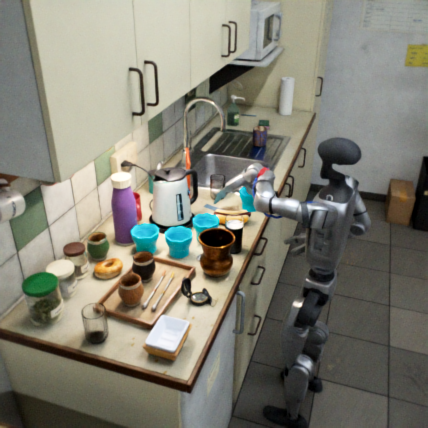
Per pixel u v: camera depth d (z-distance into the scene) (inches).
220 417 71.40
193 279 60.98
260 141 98.86
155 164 88.63
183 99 96.67
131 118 49.74
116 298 57.27
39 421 60.39
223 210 73.25
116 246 67.33
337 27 132.74
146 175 85.57
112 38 43.53
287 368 75.10
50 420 59.37
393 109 138.56
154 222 71.04
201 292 57.94
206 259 60.15
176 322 51.74
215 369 62.04
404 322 104.54
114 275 60.81
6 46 34.86
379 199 153.13
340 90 140.74
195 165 91.79
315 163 154.40
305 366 73.79
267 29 110.34
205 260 60.25
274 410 83.02
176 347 48.35
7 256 53.39
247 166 95.39
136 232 66.56
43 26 34.31
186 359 49.30
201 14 64.01
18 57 34.99
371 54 133.31
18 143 39.02
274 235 92.40
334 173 63.18
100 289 59.01
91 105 42.06
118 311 55.27
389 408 85.13
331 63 137.87
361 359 95.09
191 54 62.98
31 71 35.22
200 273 62.09
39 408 58.81
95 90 42.27
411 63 131.03
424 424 82.38
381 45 131.39
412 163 144.38
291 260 124.40
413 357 95.71
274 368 92.80
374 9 127.60
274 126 111.99
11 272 54.54
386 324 103.92
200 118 108.73
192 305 56.62
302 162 118.78
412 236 135.31
